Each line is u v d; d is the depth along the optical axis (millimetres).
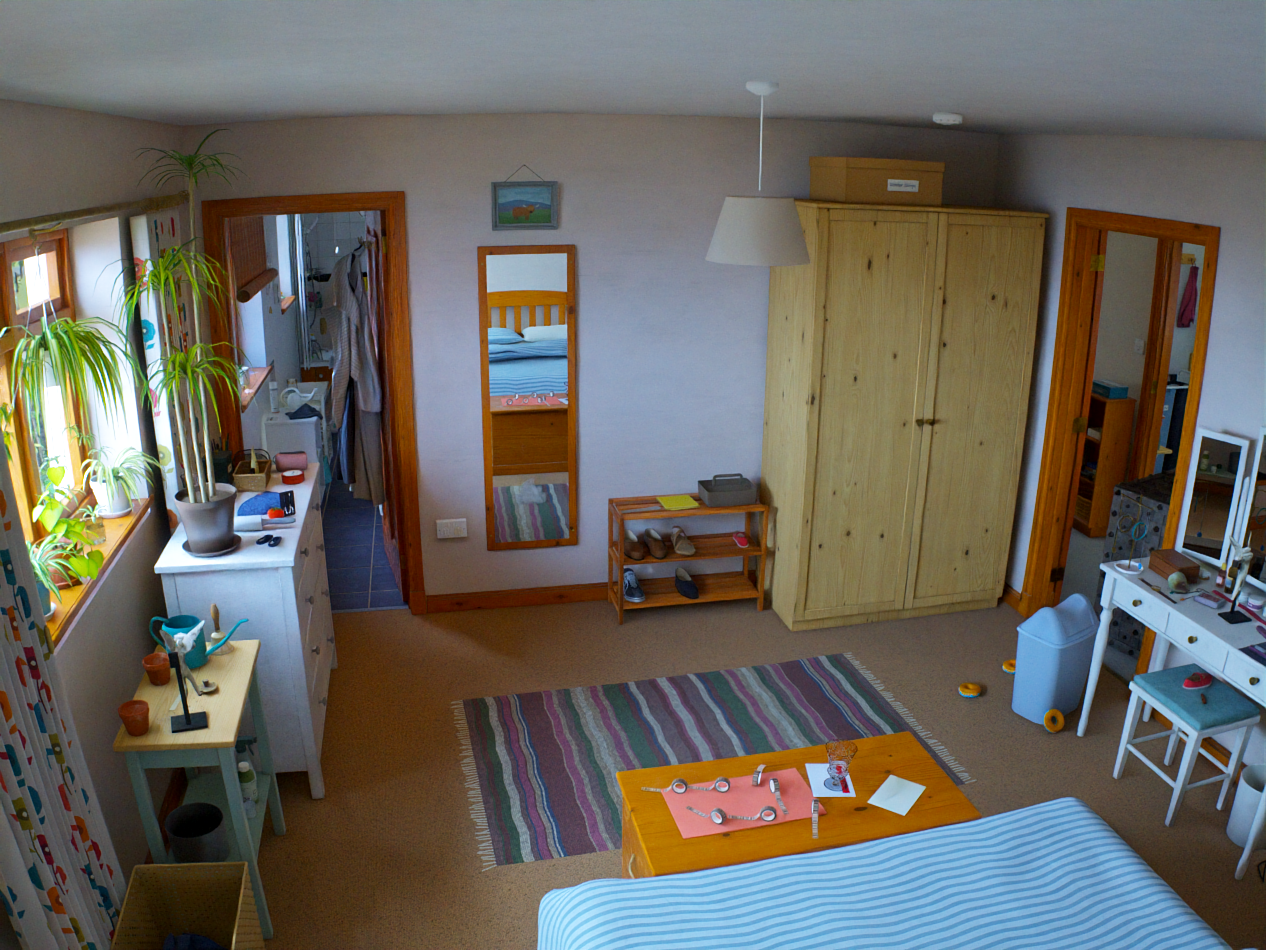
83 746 2444
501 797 3431
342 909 2833
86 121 2679
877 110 3561
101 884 2116
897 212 4161
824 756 2864
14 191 2141
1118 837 2261
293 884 2927
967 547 4766
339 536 5869
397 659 4414
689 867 2388
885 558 4678
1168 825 3123
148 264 3167
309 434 6110
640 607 4780
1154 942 1876
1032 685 3840
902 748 2892
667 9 1392
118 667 2845
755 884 2170
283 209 4168
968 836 2305
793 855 2297
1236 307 3296
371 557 5564
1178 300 6702
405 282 4375
